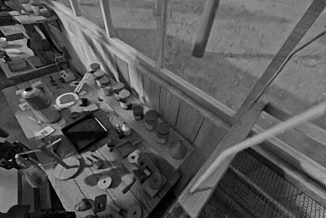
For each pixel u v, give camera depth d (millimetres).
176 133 848
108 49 915
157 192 1006
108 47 903
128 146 1200
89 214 883
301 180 357
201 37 3793
